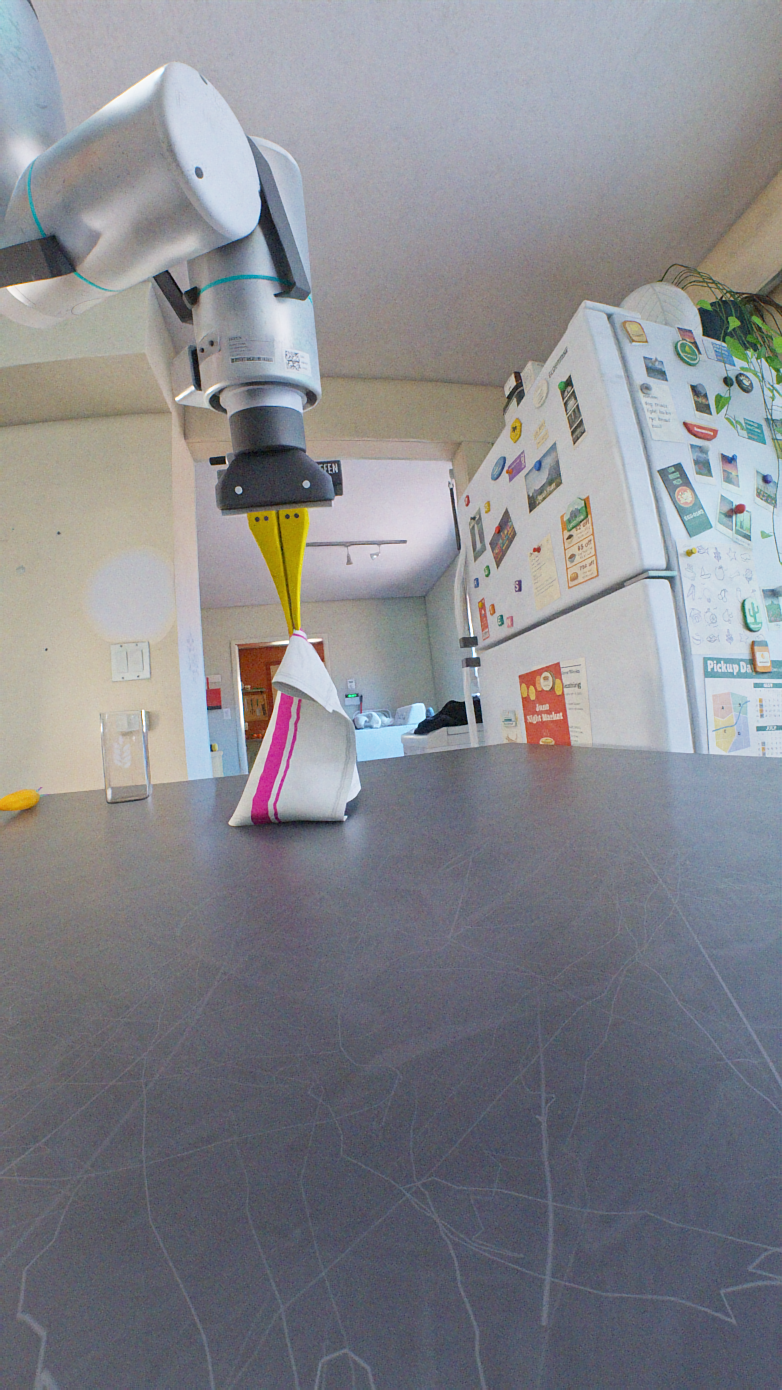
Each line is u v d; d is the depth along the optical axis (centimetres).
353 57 56.1
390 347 140.5
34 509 116.8
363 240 100.9
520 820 29.1
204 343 28.0
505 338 139.3
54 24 47.6
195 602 144.5
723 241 94.5
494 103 65.7
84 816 47.5
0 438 116.0
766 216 79.0
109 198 18.0
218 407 33.5
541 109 66.3
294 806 34.4
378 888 19.7
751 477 71.4
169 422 125.9
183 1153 6.7
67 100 55.2
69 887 22.6
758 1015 8.3
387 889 19.5
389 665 452.7
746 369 63.8
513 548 105.7
